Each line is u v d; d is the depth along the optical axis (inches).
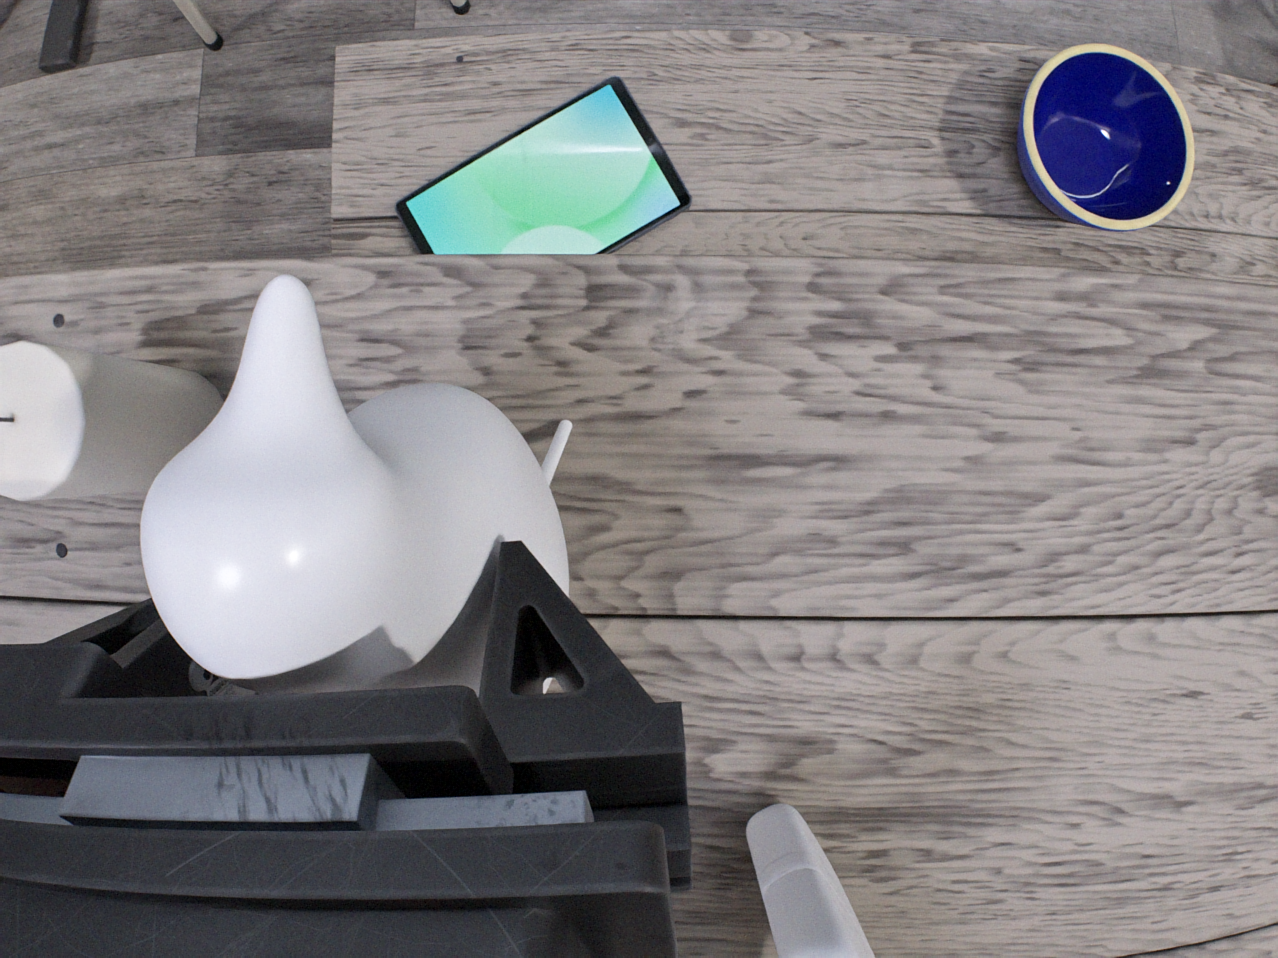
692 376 10.76
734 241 22.05
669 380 10.77
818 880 8.59
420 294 10.72
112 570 11.01
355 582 3.52
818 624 10.99
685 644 11.01
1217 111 21.58
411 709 3.19
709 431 10.81
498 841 2.75
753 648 11.01
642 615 11.24
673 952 3.52
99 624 4.34
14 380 7.50
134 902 2.73
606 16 38.90
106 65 39.17
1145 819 11.13
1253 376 10.68
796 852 9.22
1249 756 11.06
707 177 21.92
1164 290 10.62
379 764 3.24
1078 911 11.23
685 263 10.67
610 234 21.73
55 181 39.61
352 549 3.46
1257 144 21.62
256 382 3.51
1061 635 10.96
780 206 21.96
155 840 2.79
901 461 10.81
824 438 10.80
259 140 39.43
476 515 5.15
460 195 21.70
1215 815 11.13
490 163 21.63
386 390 10.81
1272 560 10.85
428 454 5.19
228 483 3.25
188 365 10.81
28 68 39.16
